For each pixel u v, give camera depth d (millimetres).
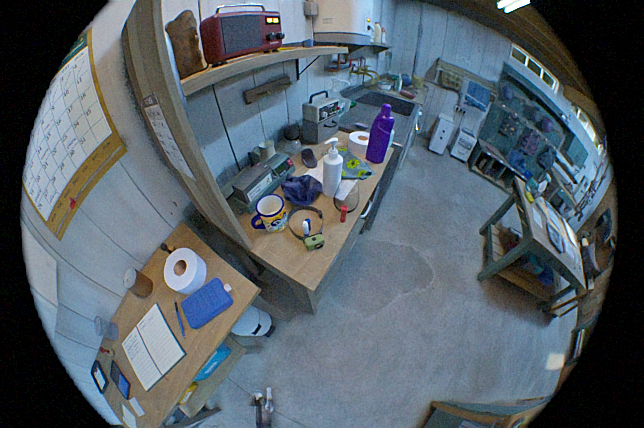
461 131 2059
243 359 975
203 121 533
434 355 935
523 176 1582
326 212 666
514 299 1042
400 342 1046
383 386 845
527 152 1478
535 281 893
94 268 266
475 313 1077
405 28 1518
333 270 1203
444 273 1350
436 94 2070
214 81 289
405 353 987
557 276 813
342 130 1049
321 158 860
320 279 518
